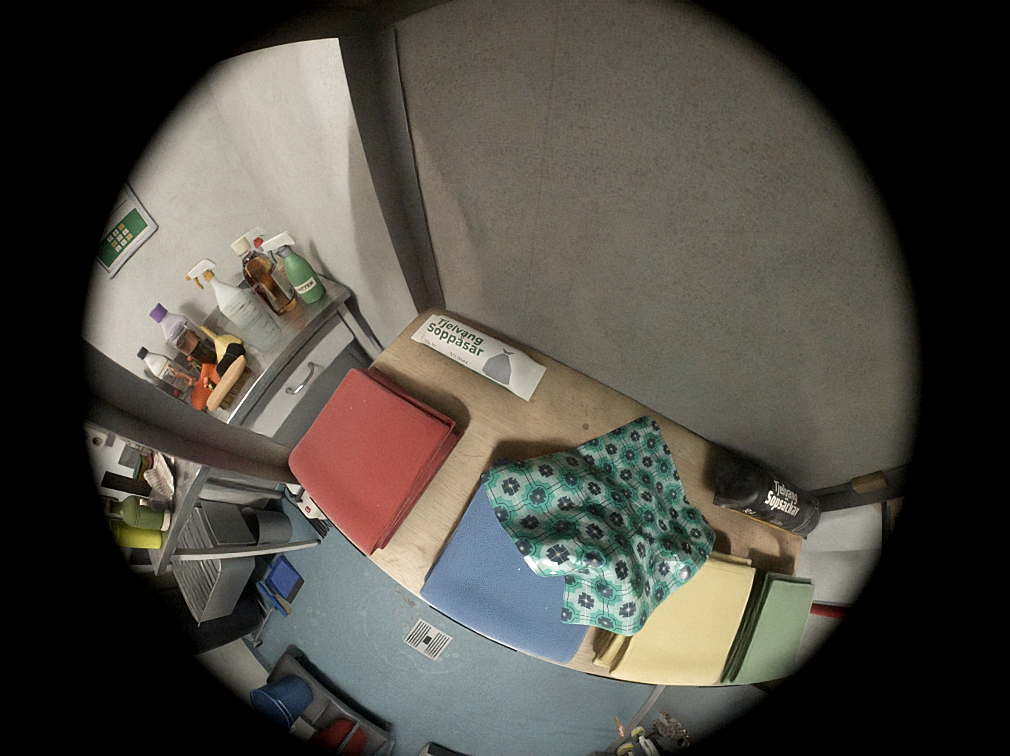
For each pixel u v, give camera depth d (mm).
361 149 189
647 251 159
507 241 228
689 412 269
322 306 510
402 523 226
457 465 265
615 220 154
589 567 134
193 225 257
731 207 92
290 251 397
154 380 268
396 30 59
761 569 143
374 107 126
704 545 165
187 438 100
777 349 131
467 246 262
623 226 154
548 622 135
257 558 717
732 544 189
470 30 60
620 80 67
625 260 177
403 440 221
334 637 579
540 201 174
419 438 223
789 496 149
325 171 240
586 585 141
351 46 59
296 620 575
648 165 106
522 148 139
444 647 648
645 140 93
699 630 105
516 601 148
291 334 463
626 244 165
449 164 177
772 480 166
